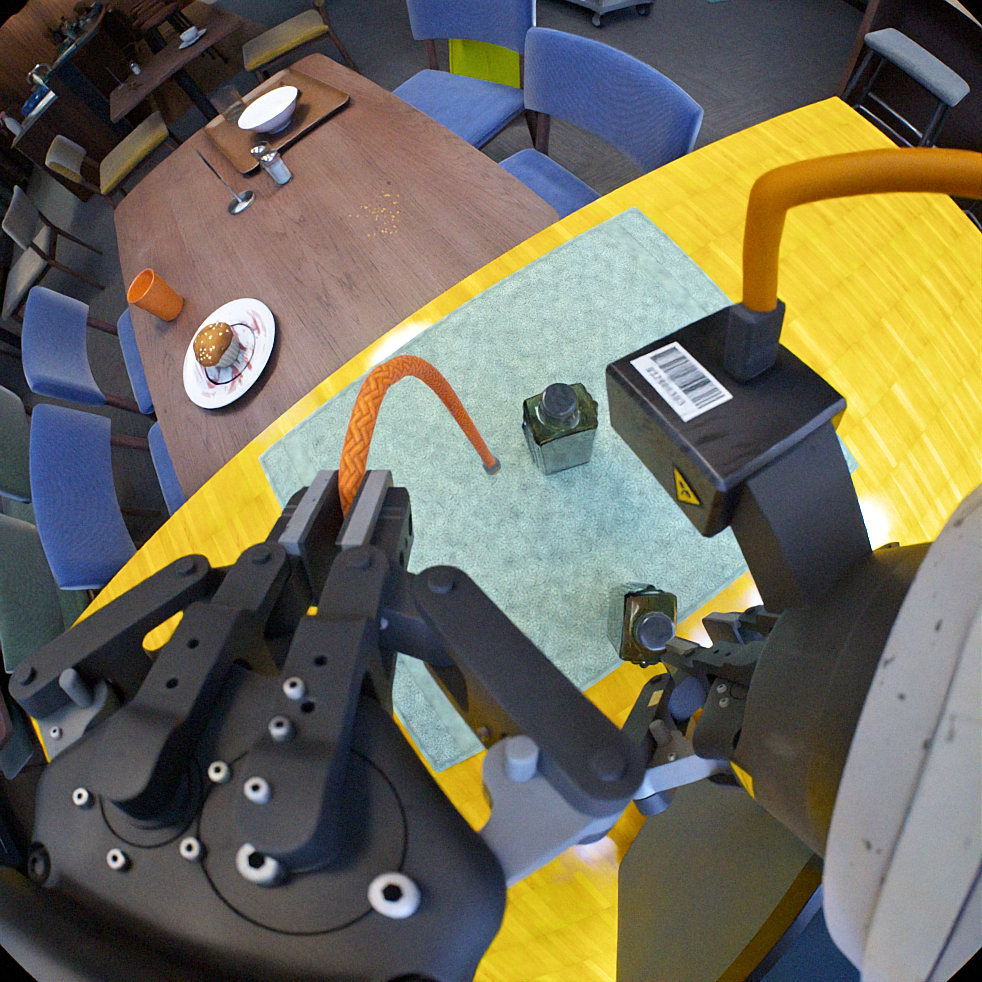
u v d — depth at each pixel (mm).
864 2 1475
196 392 671
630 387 99
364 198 712
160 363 725
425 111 1089
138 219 855
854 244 441
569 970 341
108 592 518
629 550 423
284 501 487
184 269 765
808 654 72
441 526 455
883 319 420
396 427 481
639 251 476
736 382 92
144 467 1584
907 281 420
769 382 90
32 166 3123
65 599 1005
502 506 449
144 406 1068
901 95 1069
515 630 82
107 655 72
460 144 705
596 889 364
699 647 172
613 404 111
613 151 1509
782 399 87
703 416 90
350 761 60
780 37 1565
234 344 659
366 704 70
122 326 1147
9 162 2578
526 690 71
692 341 102
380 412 487
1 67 1971
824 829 51
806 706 66
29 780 1464
